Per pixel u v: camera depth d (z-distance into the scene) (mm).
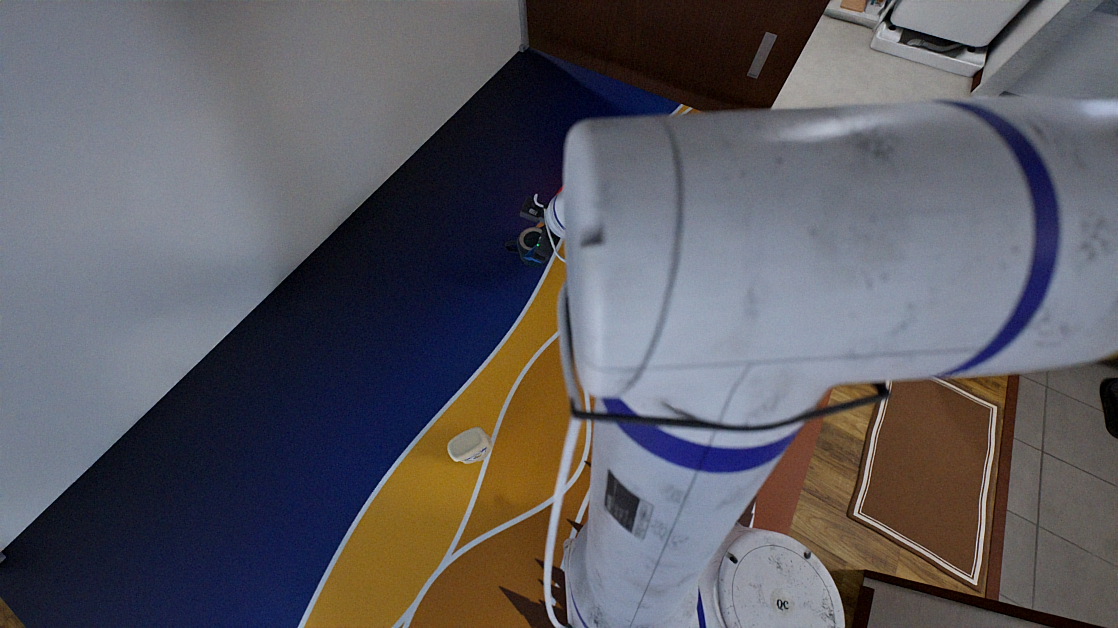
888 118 142
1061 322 136
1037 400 1705
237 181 848
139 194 718
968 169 129
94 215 680
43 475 797
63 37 565
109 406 840
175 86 691
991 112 142
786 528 800
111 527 813
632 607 395
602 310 128
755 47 1231
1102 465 1593
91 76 604
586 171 132
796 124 141
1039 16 2246
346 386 935
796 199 126
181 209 784
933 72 2638
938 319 133
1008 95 2506
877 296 129
